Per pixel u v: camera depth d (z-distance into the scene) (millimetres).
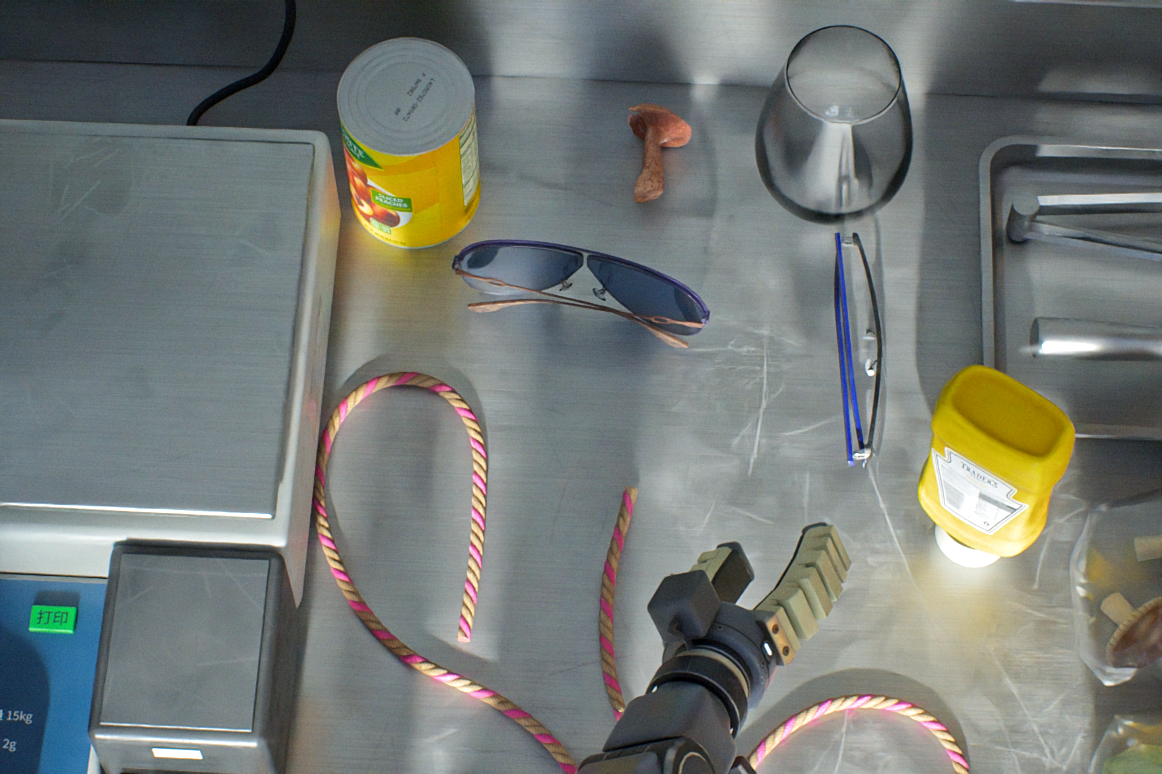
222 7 1583
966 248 1579
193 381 1411
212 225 1454
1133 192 1594
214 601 1370
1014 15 1551
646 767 1148
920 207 1592
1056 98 1623
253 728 1342
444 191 1535
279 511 1396
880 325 1522
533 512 1504
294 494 1412
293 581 1432
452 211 1559
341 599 1481
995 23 1559
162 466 1389
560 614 1476
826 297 1564
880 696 1446
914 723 1447
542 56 1612
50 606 1415
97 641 1411
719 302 1563
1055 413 1368
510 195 1596
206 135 1498
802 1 1550
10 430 1399
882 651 1466
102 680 1353
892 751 1440
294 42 1612
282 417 1402
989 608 1477
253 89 1631
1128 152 1583
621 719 1205
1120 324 1509
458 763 1438
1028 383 1537
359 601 1473
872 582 1484
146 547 1388
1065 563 1488
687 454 1520
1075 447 1520
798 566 1281
